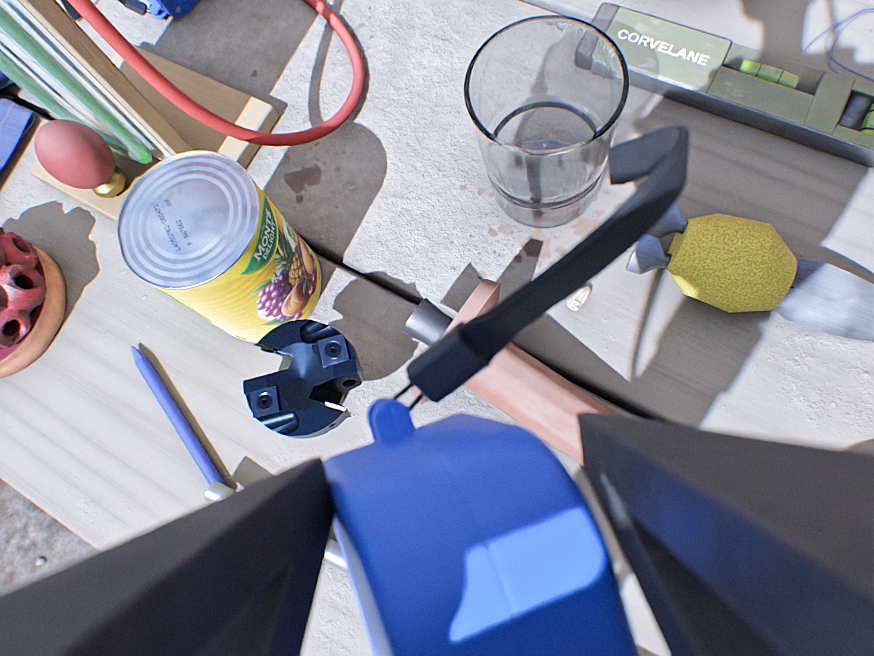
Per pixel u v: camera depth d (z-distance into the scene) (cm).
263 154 46.1
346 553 10.3
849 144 38.5
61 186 46.1
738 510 5.0
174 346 43.1
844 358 36.7
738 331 38.0
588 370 38.7
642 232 10.1
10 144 48.6
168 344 43.2
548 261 40.9
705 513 5.6
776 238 34.7
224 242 33.0
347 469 10.2
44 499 41.5
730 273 34.6
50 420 42.9
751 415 36.7
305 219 44.2
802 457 5.8
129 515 40.4
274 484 8.8
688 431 7.5
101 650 5.0
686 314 38.7
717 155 41.1
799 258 38.6
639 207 9.7
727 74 40.6
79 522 40.7
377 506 8.5
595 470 9.4
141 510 40.4
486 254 41.6
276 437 40.4
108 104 38.2
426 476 8.9
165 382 42.5
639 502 7.6
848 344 36.9
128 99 36.5
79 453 42.0
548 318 39.9
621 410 38.0
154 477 40.8
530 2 47.1
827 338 37.2
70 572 6.3
